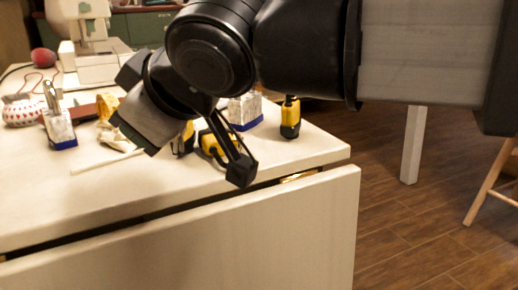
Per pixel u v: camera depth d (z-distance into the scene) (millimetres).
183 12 240
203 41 237
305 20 214
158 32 2173
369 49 210
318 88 233
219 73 249
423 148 2262
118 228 453
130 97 301
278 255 501
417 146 1781
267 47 226
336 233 540
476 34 188
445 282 1259
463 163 2063
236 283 483
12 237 362
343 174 506
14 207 403
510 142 1353
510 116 187
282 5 221
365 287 1249
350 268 584
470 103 202
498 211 1631
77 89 857
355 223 552
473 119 2699
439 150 2229
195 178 452
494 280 1261
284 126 538
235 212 443
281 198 469
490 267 1318
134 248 398
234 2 245
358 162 2115
